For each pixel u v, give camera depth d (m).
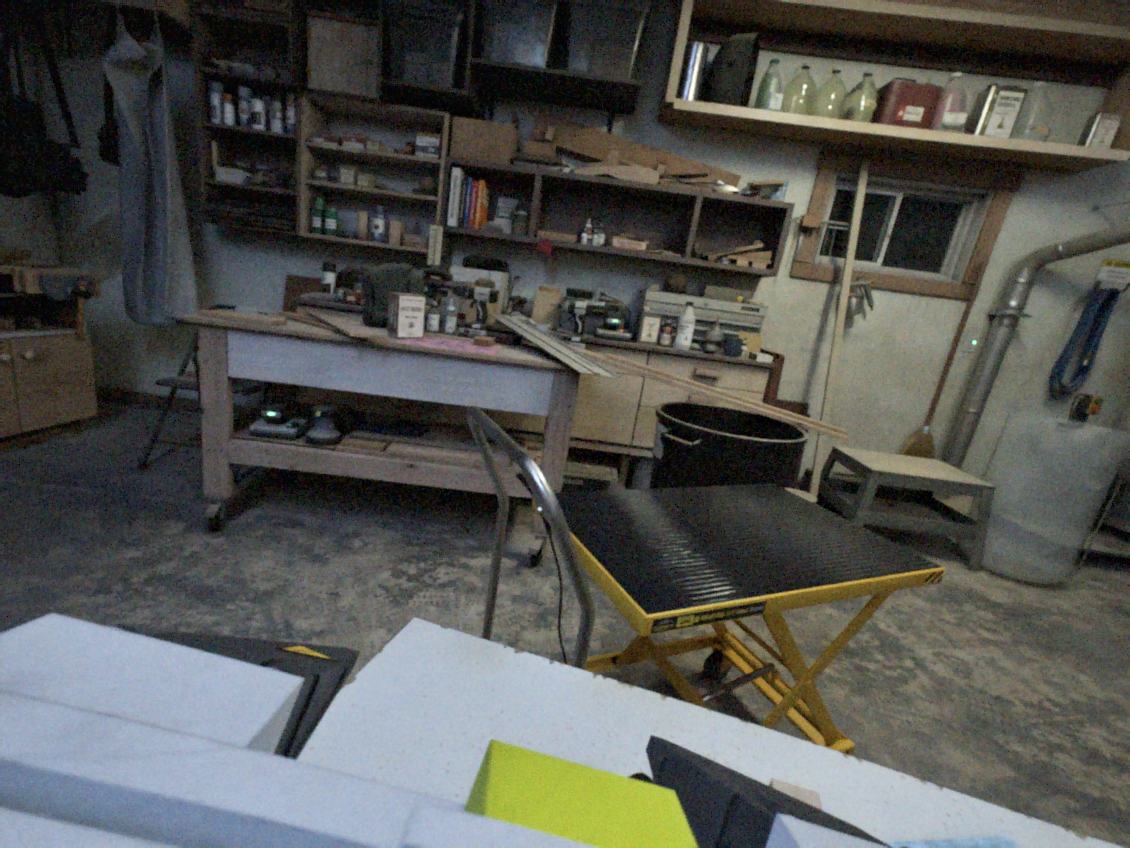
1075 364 2.996
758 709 1.427
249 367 1.826
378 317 2.135
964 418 3.003
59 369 2.492
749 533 1.086
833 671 1.628
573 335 2.249
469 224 2.715
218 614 1.515
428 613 1.643
